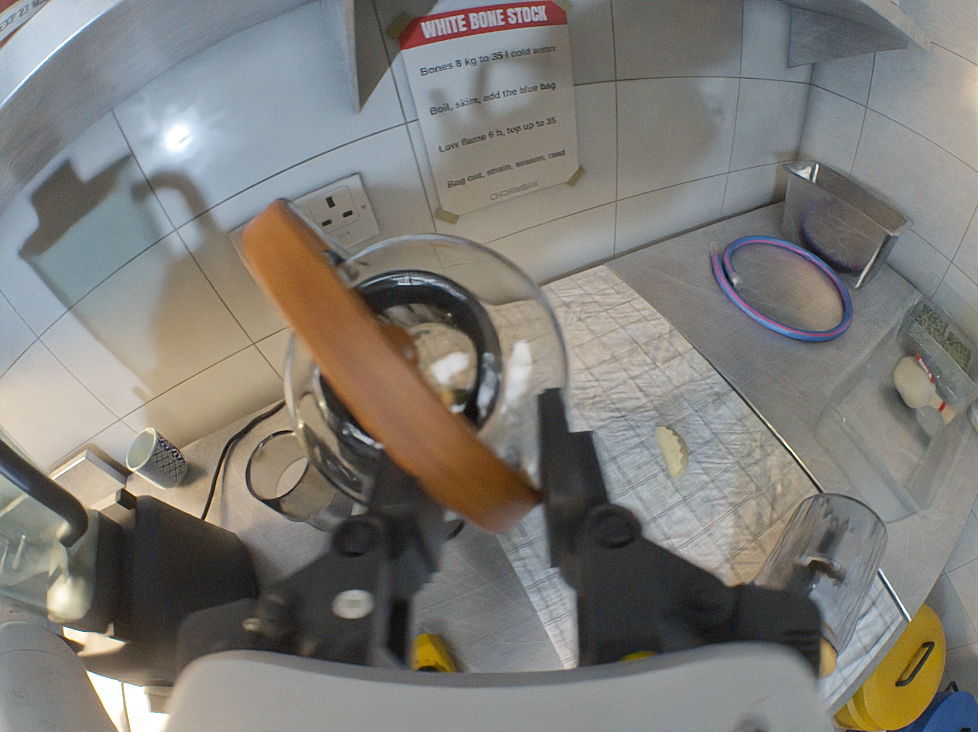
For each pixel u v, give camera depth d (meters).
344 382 0.079
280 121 0.326
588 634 0.050
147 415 0.475
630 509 0.069
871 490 0.306
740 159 0.611
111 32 0.074
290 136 0.342
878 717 0.286
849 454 0.343
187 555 0.281
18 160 0.114
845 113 0.478
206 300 0.419
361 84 0.335
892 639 0.192
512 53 0.363
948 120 0.256
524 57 0.371
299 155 0.361
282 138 0.340
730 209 0.701
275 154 0.348
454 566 0.365
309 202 0.396
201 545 0.309
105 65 0.105
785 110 0.553
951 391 0.329
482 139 0.432
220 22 0.171
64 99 0.100
